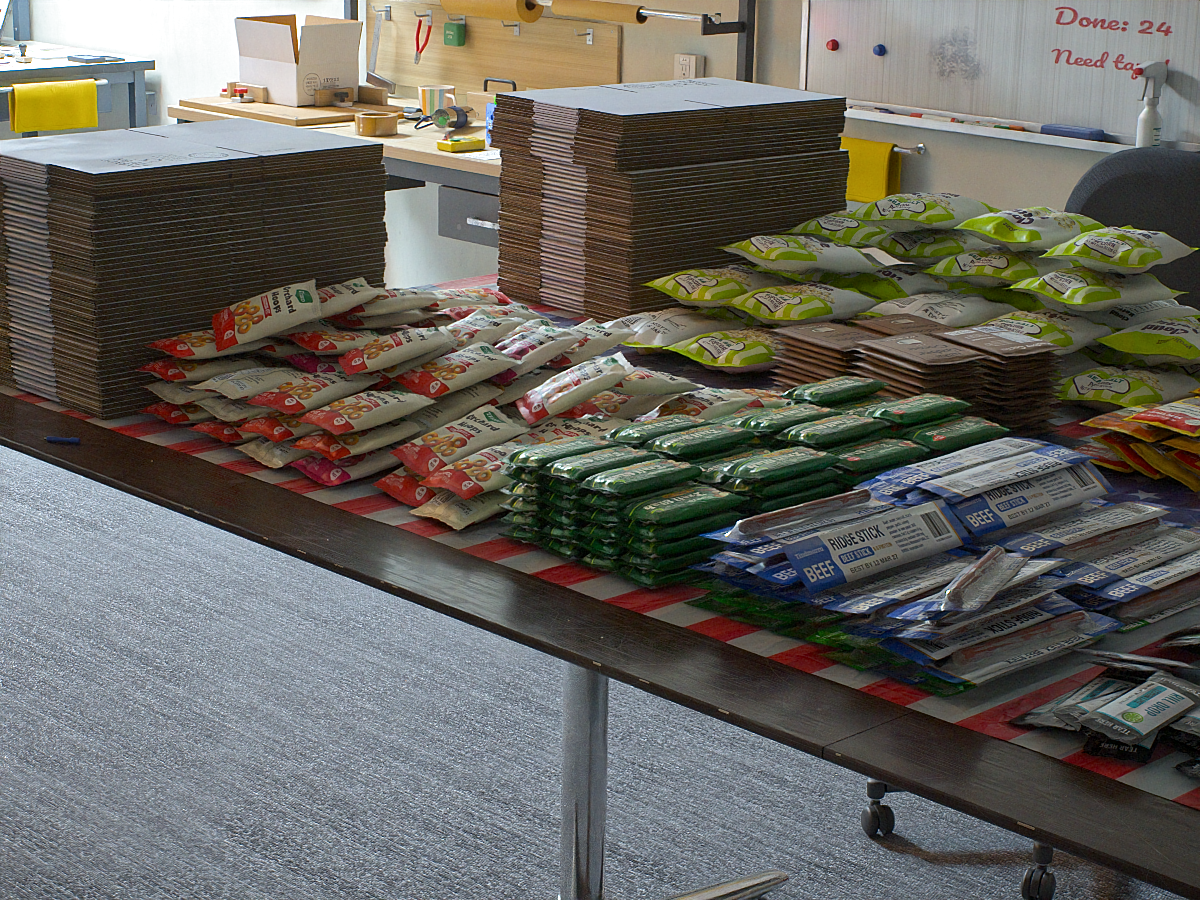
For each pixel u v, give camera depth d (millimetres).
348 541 2497
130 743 4318
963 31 5258
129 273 2937
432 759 4273
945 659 2125
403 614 5032
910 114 5363
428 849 3906
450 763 4257
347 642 4858
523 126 3647
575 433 2644
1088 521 2431
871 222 3463
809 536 2297
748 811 4079
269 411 2848
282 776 4186
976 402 2892
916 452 2597
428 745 4336
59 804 4051
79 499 5806
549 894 3754
